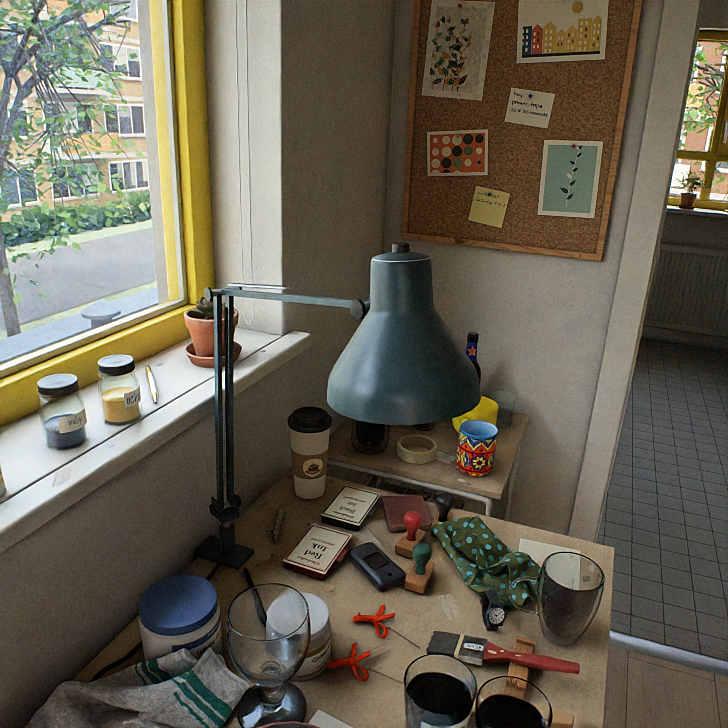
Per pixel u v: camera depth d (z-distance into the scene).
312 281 1.276
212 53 1.057
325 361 1.411
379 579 0.956
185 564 1.013
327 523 1.116
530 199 1.452
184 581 0.826
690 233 4.294
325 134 1.213
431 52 1.423
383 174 1.545
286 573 0.988
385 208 1.600
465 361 0.555
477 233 1.526
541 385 1.605
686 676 1.727
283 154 1.079
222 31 1.036
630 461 2.889
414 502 1.156
